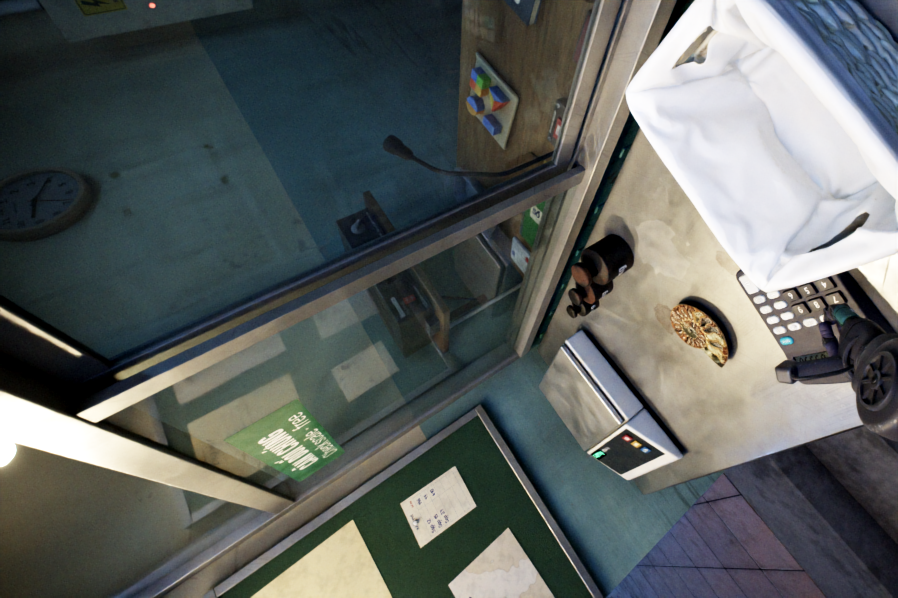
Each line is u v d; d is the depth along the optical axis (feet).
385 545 3.395
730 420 2.483
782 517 5.410
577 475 3.894
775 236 1.362
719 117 1.506
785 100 1.484
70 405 1.368
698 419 2.721
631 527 3.729
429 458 3.768
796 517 5.208
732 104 1.532
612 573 3.532
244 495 2.667
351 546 3.361
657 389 2.949
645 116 1.466
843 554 4.848
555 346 3.998
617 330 3.043
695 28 1.199
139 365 1.497
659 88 1.437
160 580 3.049
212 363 1.580
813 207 1.399
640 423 3.017
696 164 1.442
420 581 3.304
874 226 1.099
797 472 5.136
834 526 4.867
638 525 3.744
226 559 3.258
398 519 3.498
